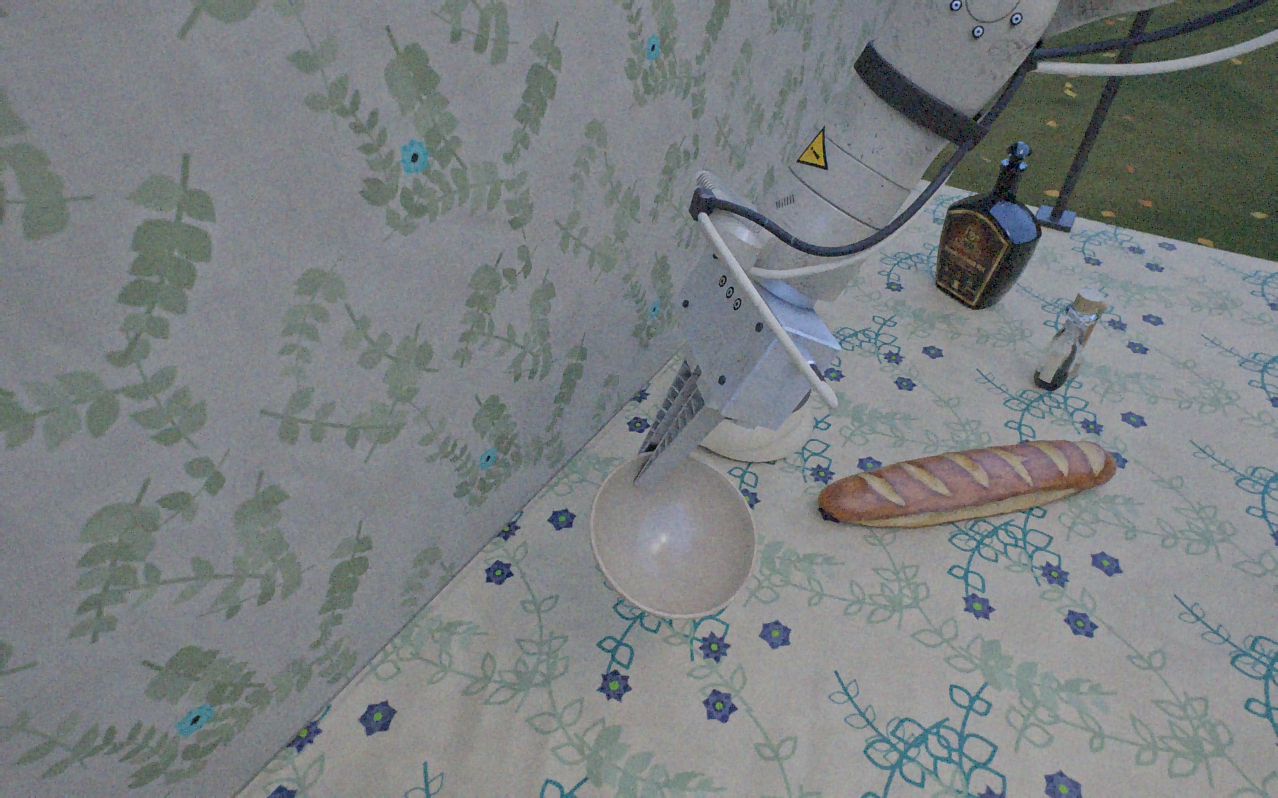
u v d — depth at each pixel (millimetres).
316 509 489
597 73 572
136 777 446
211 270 366
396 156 436
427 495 588
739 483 759
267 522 457
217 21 326
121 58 302
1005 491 702
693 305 494
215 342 382
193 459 396
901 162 377
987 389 874
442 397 559
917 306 1008
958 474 701
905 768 543
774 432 761
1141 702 582
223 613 454
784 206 405
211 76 332
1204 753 553
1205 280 1061
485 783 535
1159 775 541
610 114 608
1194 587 664
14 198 289
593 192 630
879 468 723
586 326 705
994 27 325
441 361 542
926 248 1130
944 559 687
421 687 590
